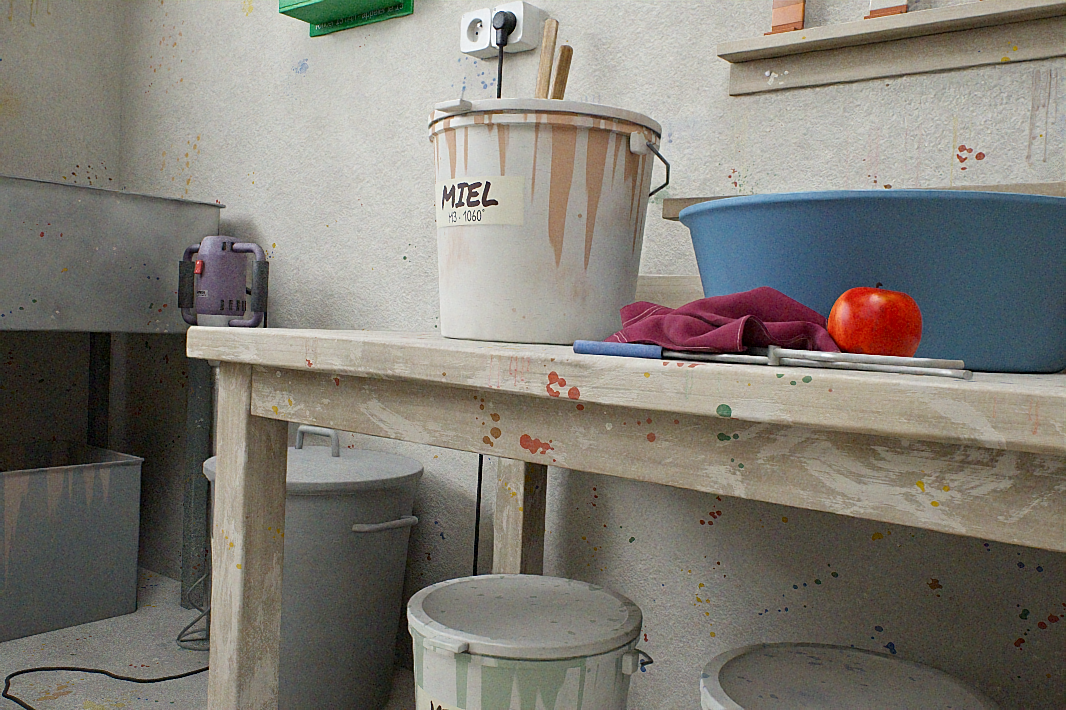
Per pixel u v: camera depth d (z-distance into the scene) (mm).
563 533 1535
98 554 1939
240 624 1066
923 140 1184
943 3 1169
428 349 835
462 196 1010
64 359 2345
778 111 1304
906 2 1173
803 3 1255
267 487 1082
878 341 688
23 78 2231
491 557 1632
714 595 1365
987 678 1137
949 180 1165
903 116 1199
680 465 715
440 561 1709
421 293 1739
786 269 806
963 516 589
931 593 1178
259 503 1075
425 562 1732
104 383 2318
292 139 1977
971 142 1149
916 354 775
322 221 1916
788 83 1287
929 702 865
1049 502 559
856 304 696
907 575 1196
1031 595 1108
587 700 987
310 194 1940
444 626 1003
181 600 2062
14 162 2227
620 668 1020
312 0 1782
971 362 774
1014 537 571
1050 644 1095
